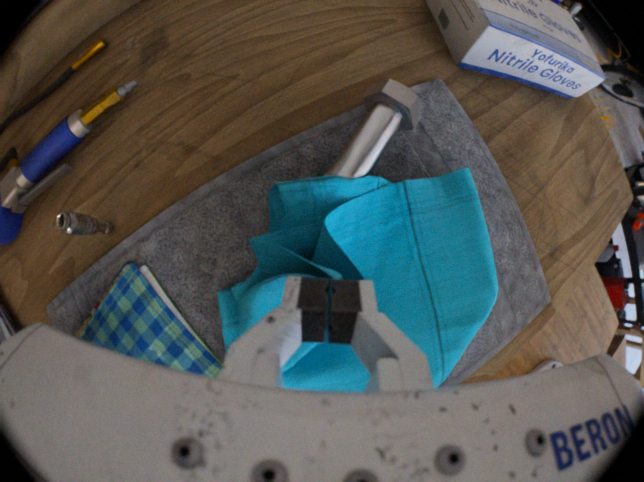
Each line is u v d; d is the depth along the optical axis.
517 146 0.194
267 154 0.180
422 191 0.173
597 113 0.207
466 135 0.187
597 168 0.200
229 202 0.177
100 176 0.178
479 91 0.195
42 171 0.158
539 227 0.190
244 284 0.154
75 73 0.182
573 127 0.201
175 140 0.182
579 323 0.255
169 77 0.185
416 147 0.184
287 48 0.190
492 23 0.130
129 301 0.165
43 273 0.171
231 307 0.161
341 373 0.144
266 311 0.130
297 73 0.189
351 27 0.194
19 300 0.167
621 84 0.921
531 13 0.136
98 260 0.170
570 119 0.201
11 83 0.142
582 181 0.197
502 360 0.182
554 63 0.151
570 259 0.190
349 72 0.190
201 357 0.166
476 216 0.168
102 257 0.170
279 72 0.188
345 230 0.157
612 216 0.198
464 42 0.169
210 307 0.173
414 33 0.196
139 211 0.178
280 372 0.061
